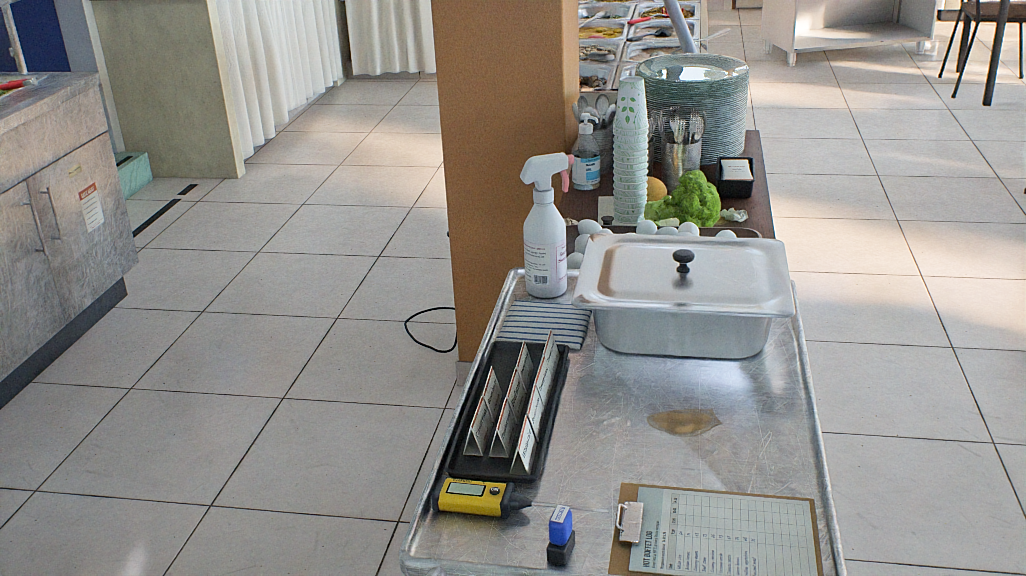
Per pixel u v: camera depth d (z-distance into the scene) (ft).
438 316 11.567
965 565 7.609
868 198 14.149
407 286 12.300
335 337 11.230
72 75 11.084
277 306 11.975
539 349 5.047
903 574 7.553
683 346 4.906
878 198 14.133
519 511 3.969
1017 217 13.335
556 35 8.407
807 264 12.351
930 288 11.643
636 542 3.727
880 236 12.990
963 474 8.580
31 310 10.251
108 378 10.650
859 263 12.312
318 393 10.198
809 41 20.810
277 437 9.532
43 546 8.277
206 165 16.026
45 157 10.376
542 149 8.895
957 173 14.855
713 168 8.590
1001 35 17.092
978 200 13.909
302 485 8.853
